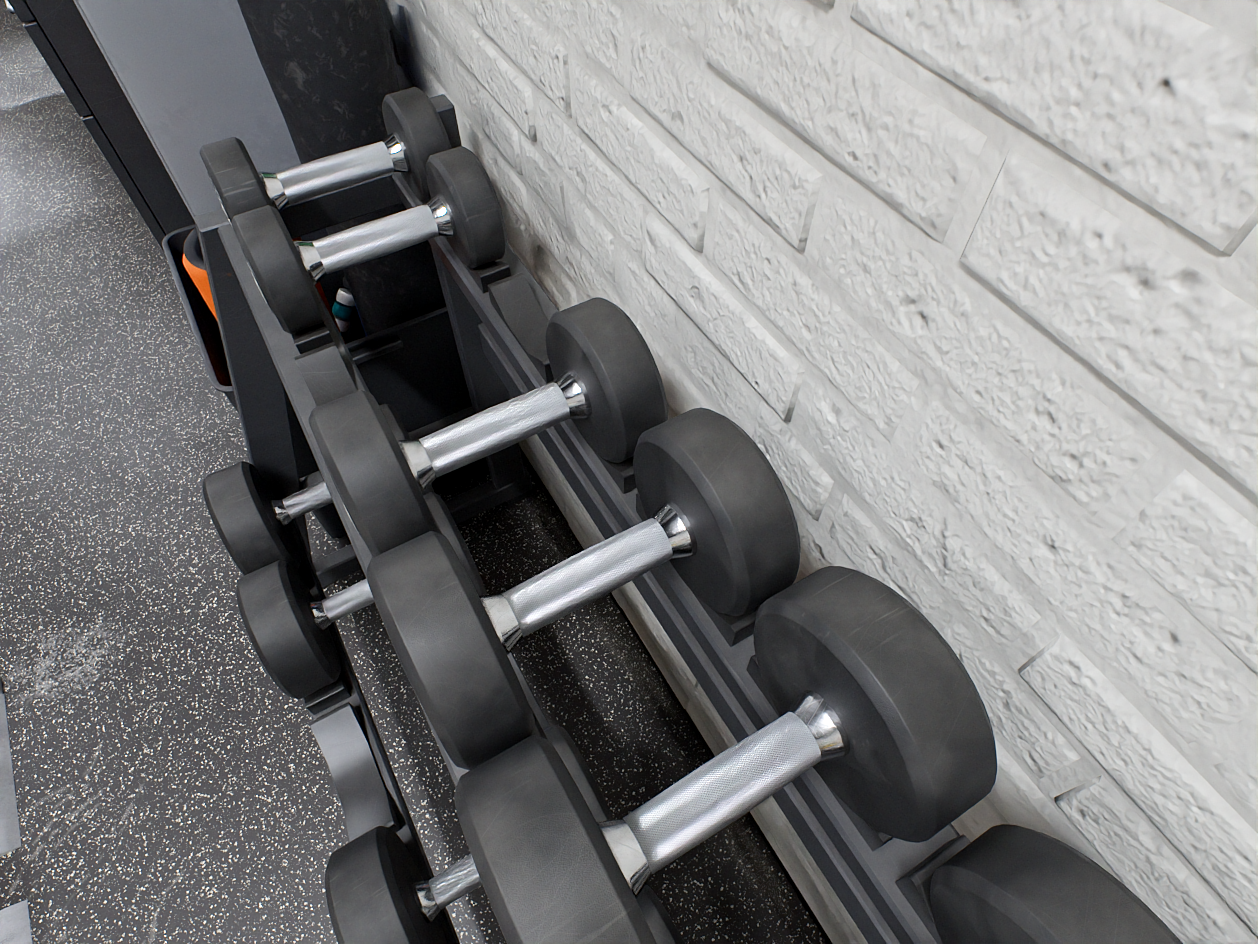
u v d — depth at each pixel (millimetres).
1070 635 400
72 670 1280
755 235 497
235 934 1062
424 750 1208
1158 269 275
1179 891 402
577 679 1277
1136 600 351
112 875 1103
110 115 1179
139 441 1562
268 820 1147
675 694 1244
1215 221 253
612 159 626
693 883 1102
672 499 494
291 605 864
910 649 371
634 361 528
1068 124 283
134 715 1237
